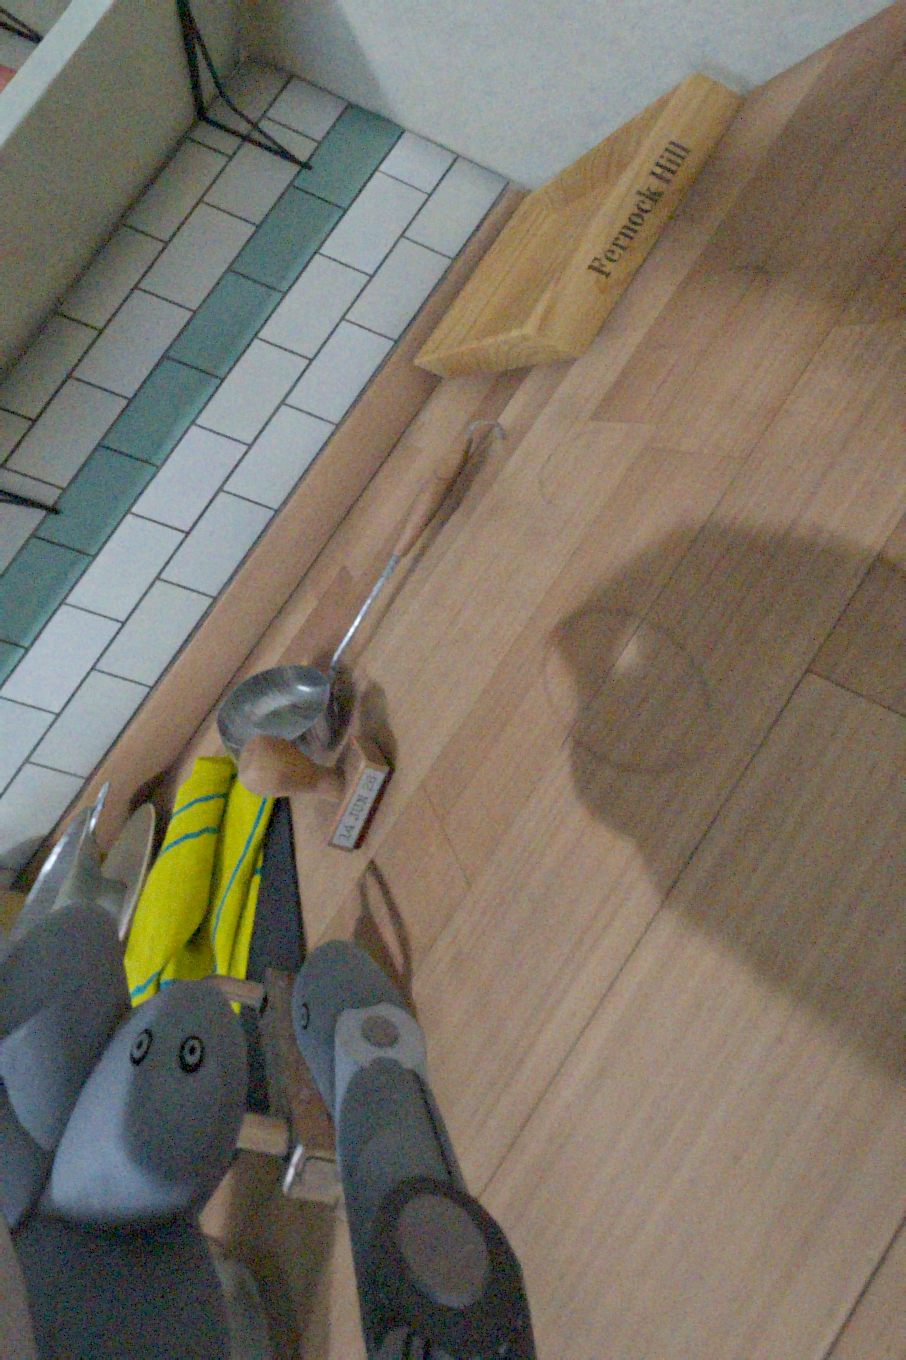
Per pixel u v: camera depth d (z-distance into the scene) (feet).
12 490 1.589
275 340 1.683
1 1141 0.203
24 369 1.587
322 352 1.705
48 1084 0.213
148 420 1.637
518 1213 0.360
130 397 1.629
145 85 1.258
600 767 0.499
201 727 1.625
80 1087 0.216
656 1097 0.338
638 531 0.634
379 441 1.694
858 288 0.581
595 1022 0.387
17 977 0.234
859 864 0.326
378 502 1.504
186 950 0.820
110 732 1.645
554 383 1.043
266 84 1.661
